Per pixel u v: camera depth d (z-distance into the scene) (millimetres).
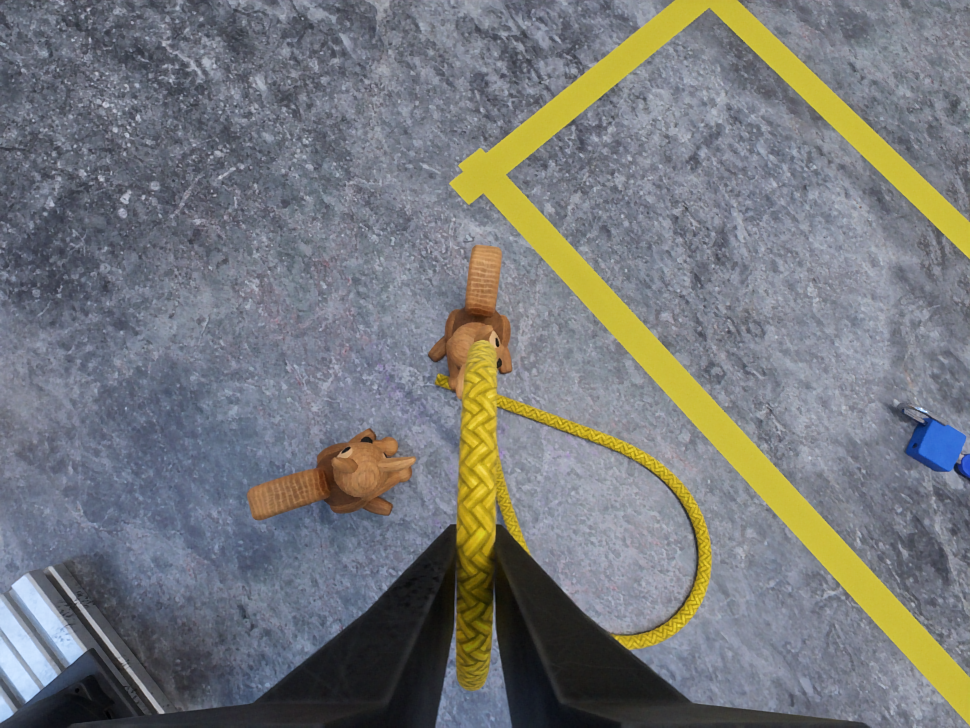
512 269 384
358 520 353
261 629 340
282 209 385
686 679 345
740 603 354
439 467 360
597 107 406
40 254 373
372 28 410
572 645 75
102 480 351
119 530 347
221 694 334
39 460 352
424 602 86
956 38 427
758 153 405
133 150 387
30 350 362
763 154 405
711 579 355
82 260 373
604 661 72
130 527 347
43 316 366
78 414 357
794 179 403
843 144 409
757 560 358
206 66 400
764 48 419
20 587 311
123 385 361
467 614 112
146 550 345
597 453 366
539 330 378
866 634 353
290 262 379
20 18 400
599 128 404
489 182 393
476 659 117
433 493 357
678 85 412
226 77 399
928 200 404
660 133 405
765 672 347
